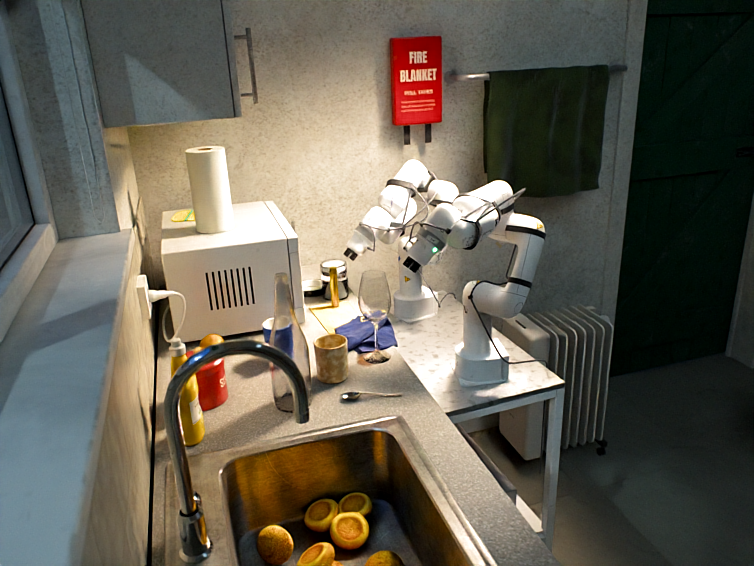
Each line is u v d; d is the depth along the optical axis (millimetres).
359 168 2248
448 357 1915
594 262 2706
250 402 1430
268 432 1317
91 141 1324
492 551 990
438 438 1275
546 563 964
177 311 1667
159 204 2081
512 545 1000
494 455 2657
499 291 1653
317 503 1300
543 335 2317
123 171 1667
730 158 2923
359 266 2376
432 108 2213
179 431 922
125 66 1350
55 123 1292
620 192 2608
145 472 1140
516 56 2286
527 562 967
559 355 2406
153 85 1378
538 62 2320
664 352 3242
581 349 2400
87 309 990
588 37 2347
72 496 575
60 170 1324
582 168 2407
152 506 1235
